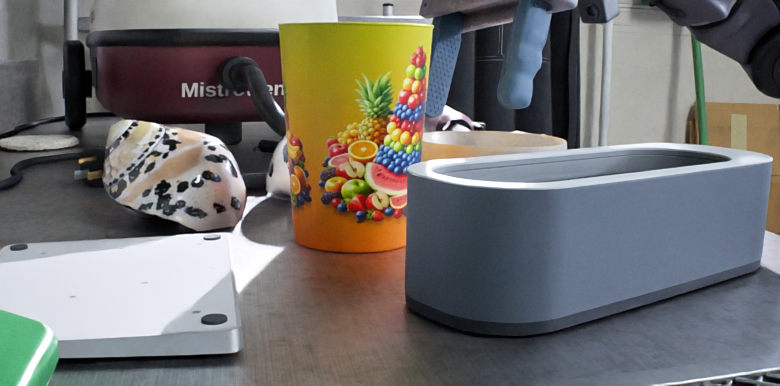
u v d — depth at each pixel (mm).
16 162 719
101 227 459
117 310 284
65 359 259
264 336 289
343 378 253
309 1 819
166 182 442
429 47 412
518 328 289
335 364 264
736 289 348
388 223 413
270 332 293
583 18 613
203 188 447
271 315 313
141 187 444
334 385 247
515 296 286
